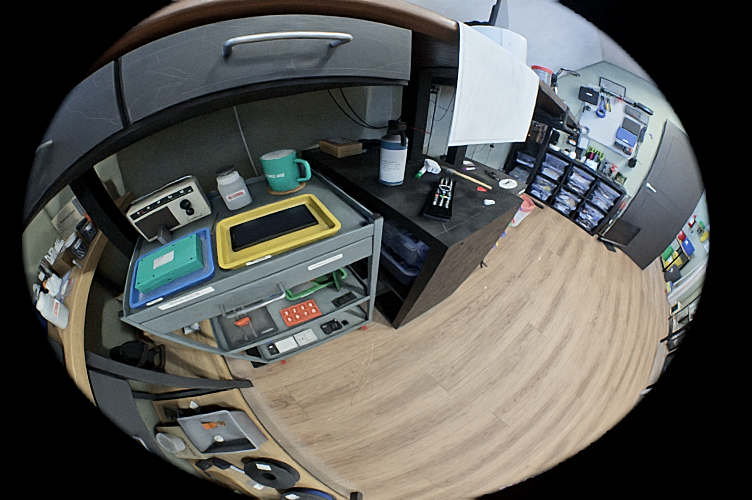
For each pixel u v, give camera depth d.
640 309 0.582
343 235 0.308
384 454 0.344
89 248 0.204
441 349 0.801
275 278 0.291
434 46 0.170
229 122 0.585
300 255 0.287
